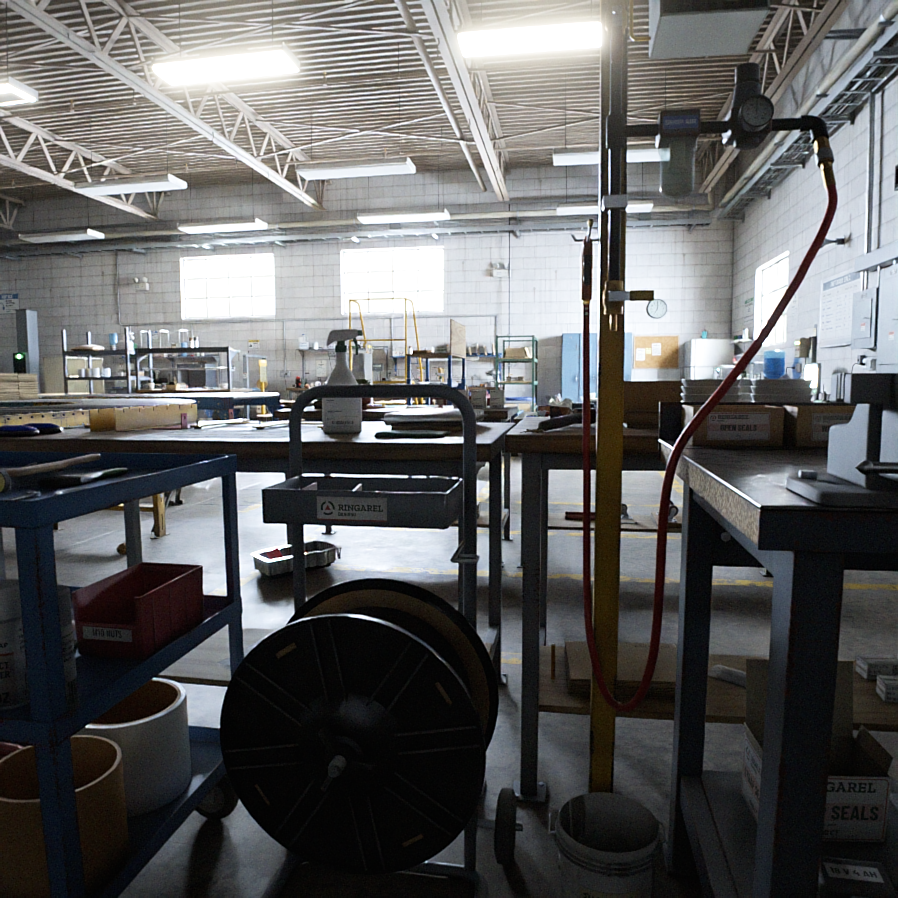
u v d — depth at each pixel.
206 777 1.406
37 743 0.978
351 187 13.162
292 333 13.664
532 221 12.661
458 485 1.222
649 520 3.865
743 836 1.161
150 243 13.575
